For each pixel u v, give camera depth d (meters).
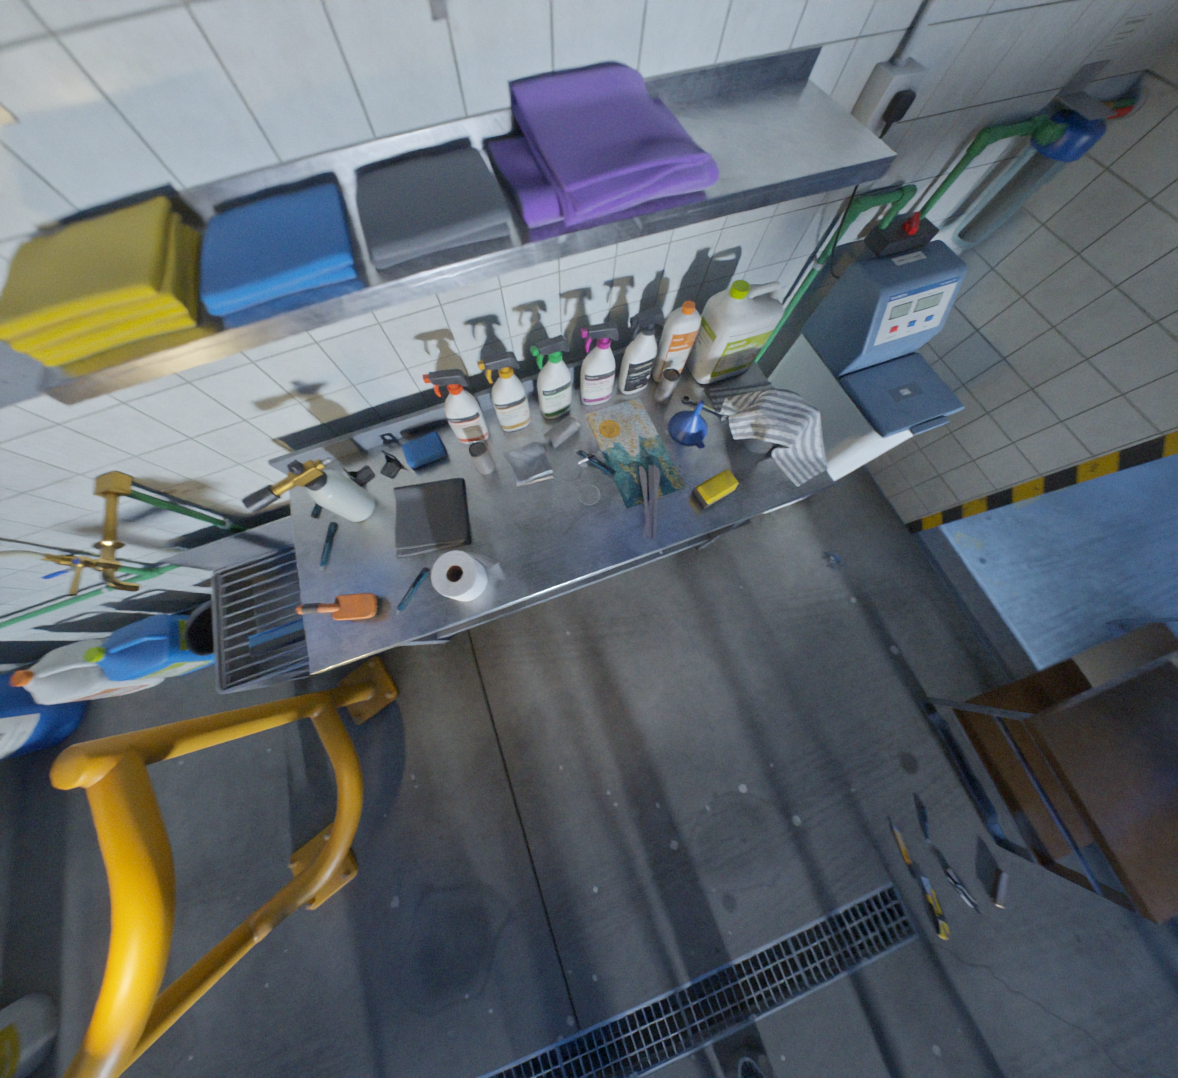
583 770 1.536
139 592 1.481
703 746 1.555
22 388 0.635
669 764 1.536
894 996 1.269
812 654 1.664
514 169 0.514
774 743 1.551
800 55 0.598
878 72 0.650
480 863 1.435
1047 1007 1.244
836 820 1.453
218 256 0.468
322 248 0.460
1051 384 1.185
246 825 1.489
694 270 0.966
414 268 0.489
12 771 1.565
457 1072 1.231
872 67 0.653
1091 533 1.816
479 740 1.582
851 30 0.591
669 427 1.031
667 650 1.687
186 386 0.766
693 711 1.601
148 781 0.700
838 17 0.570
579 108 0.512
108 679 1.460
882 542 1.827
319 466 0.767
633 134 0.487
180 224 0.482
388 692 1.604
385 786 1.530
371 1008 1.292
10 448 0.741
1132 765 1.118
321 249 0.459
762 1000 1.295
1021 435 1.303
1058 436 1.210
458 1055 1.246
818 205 0.904
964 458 1.503
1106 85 0.842
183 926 1.378
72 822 1.498
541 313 0.929
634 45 0.526
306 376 0.854
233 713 0.956
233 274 0.450
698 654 1.677
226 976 1.326
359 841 1.466
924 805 1.460
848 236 1.034
